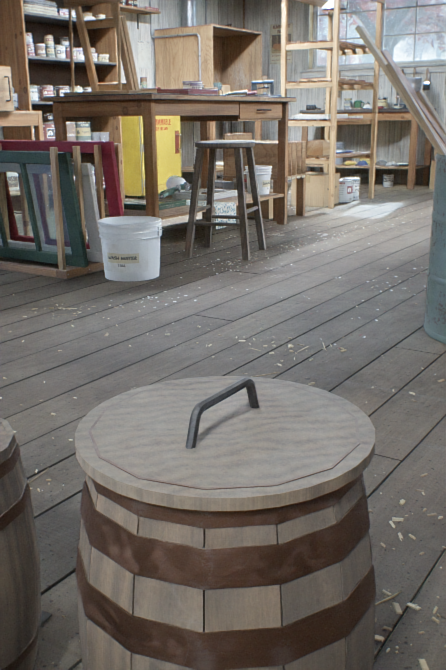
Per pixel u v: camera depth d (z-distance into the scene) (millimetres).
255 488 623
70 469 1662
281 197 5287
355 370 2278
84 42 4110
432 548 1344
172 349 2508
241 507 611
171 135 7244
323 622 669
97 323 2838
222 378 886
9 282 3560
